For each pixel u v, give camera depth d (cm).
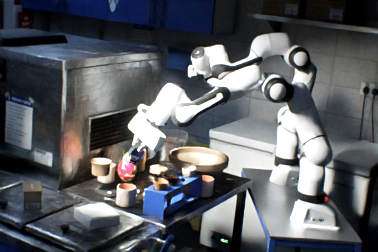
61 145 259.3
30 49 272.1
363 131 408.5
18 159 274.7
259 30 437.6
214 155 293.8
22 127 269.6
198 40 466.7
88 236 210.2
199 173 272.3
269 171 330.9
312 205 258.2
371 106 402.8
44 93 258.7
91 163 256.8
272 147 372.4
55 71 253.0
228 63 290.0
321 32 412.9
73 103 260.3
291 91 244.2
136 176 285.0
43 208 230.6
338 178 353.0
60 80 252.3
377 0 389.4
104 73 273.8
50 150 262.5
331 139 397.9
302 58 289.3
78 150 269.2
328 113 419.7
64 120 258.0
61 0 491.0
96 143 278.3
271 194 295.3
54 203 236.3
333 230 257.4
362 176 346.5
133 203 247.0
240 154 386.0
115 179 278.4
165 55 485.6
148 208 240.5
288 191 301.7
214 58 291.5
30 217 221.4
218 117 468.4
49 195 244.0
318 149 245.8
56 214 226.1
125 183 251.0
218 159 291.2
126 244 213.6
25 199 226.3
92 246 202.9
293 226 258.6
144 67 299.5
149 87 306.8
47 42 295.1
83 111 266.7
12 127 273.2
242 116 456.8
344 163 349.2
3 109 274.6
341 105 413.8
